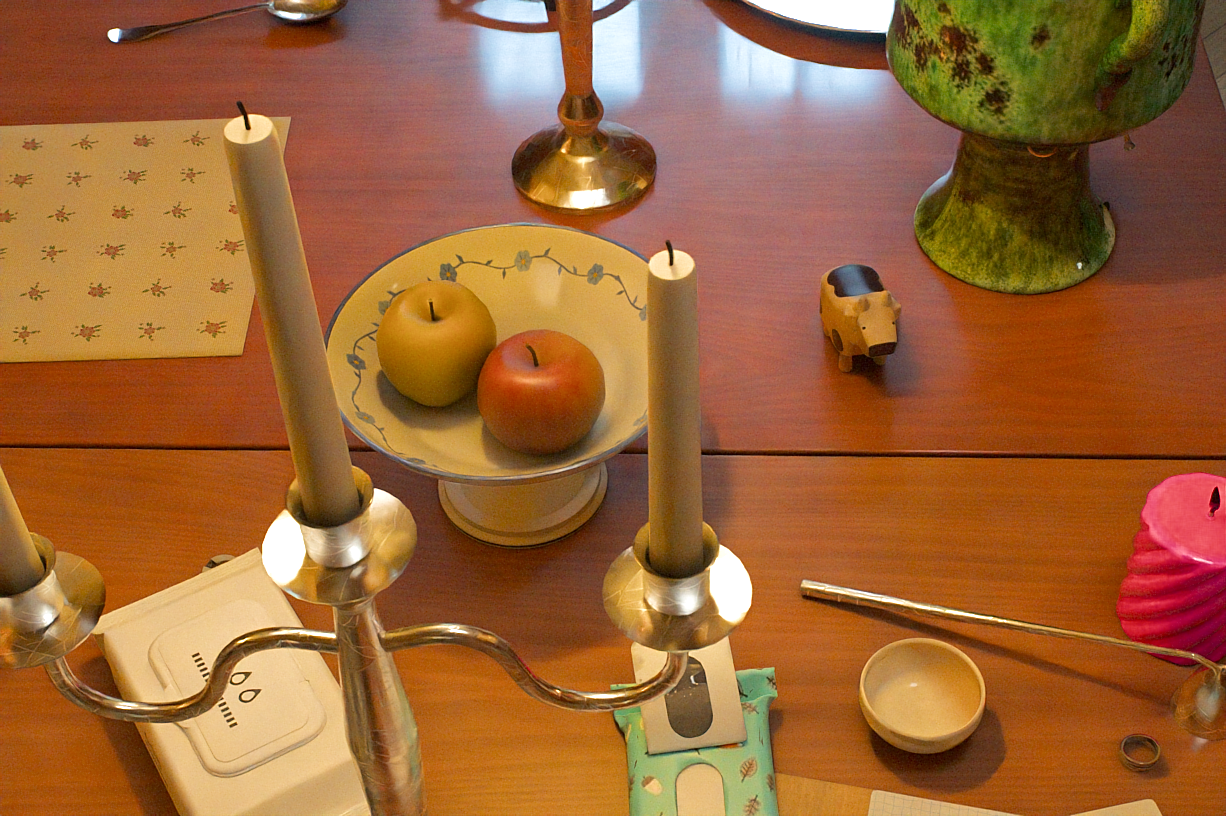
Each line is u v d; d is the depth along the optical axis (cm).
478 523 111.6
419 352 103.1
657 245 131.6
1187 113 140.5
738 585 71.3
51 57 152.1
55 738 102.6
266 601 102.9
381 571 68.0
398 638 72.8
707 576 69.5
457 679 104.5
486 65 148.8
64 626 71.2
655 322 60.0
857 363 121.9
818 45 149.0
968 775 98.6
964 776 98.5
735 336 124.3
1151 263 128.1
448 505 113.4
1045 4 107.2
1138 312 124.5
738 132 140.9
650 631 69.9
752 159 138.4
